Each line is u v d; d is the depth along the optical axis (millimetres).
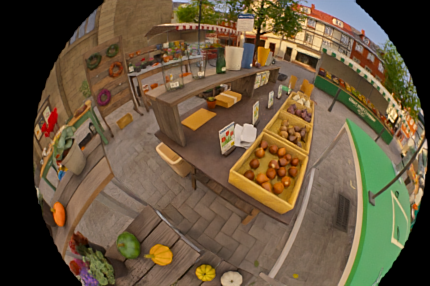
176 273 260
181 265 286
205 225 980
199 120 676
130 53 1308
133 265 228
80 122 803
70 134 133
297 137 524
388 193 241
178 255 310
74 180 168
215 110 767
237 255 820
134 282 171
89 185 184
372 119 3158
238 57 606
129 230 323
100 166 231
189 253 323
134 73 1477
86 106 867
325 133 2079
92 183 191
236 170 434
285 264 741
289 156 463
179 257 306
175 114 413
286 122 615
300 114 739
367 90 3562
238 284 357
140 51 1404
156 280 217
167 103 363
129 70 1546
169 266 273
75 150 165
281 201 335
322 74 4101
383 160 425
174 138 547
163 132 596
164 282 221
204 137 601
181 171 1139
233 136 527
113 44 728
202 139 591
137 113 2051
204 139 592
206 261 472
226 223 1011
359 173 385
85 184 180
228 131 482
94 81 869
